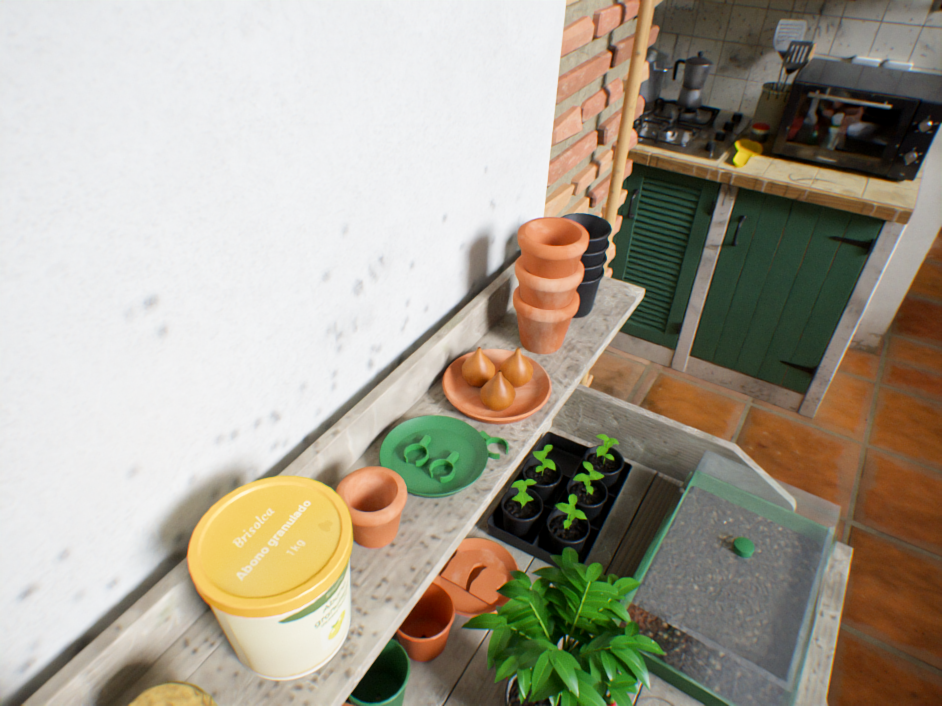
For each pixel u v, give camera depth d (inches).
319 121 23.40
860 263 89.37
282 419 27.37
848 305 92.98
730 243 96.93
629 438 49.10
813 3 96.55
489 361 33.83
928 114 82.72
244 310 23.37
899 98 83.29
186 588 23.40
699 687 35.09
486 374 33.53
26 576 19.64
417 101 27.92
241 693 22.48
